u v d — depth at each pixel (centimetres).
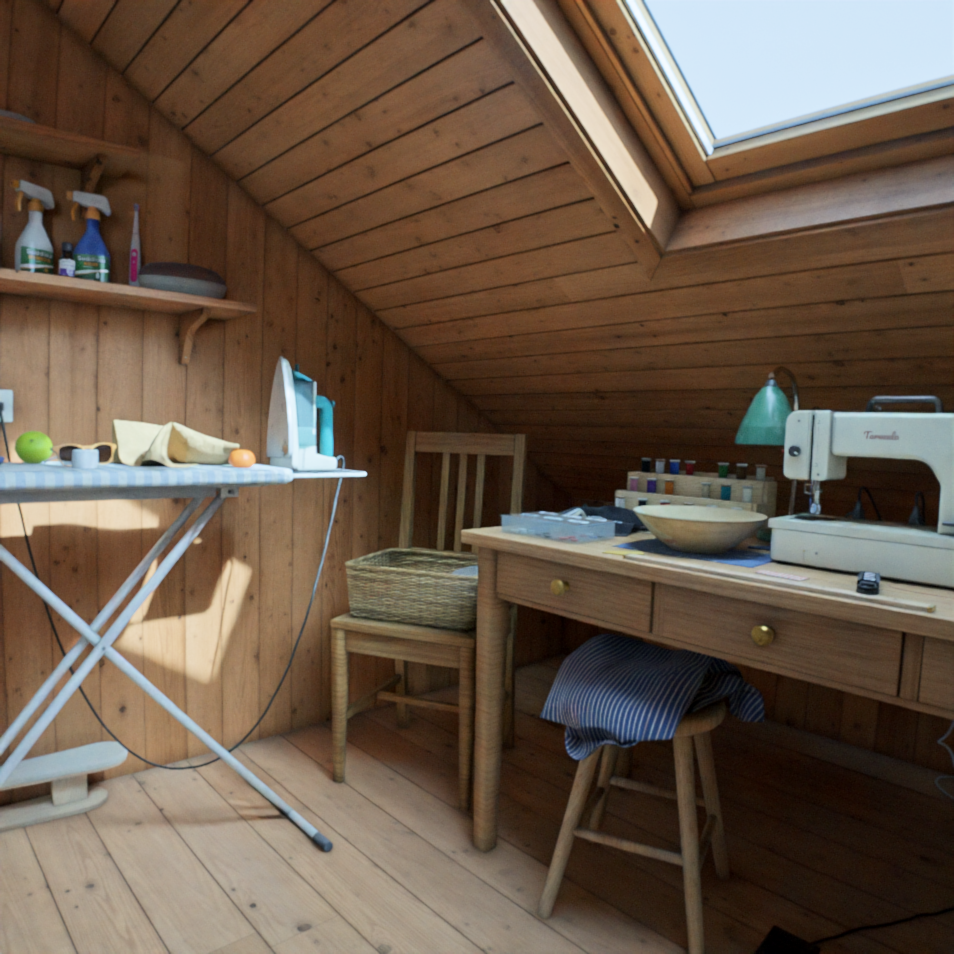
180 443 145.9
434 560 208.8
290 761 199.3
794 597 101.4
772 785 192.5
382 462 237.1
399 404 240.3
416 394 244.9
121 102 173.1
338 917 134.0
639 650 151.4
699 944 122.6
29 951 118.4
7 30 154.2
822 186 127.3
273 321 206.8
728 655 113.5
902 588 105.1
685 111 131.9
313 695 224.7
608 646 152.8
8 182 157.8
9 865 142.6
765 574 113.6
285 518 213.9
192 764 194.3
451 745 214.3
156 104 177.2
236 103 163.5
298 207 193.1
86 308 171.9
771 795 186.9
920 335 135.1
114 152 156.5
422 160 154.3
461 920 134.7
